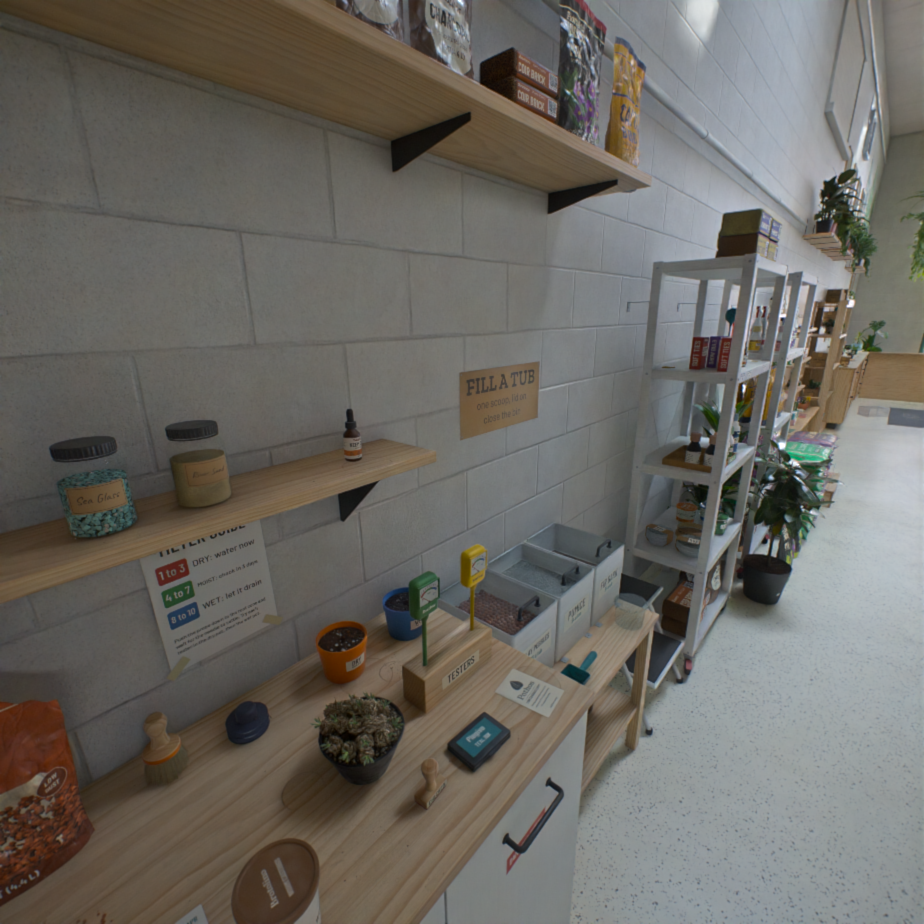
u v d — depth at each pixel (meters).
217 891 0.671
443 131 0.941
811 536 3.682
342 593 1.182
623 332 2.114
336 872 0.692
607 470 2.275
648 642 1.739
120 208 0.713
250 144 0.830
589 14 1.239
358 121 0.931
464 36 0.946
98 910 0.651
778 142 3.476
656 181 2.072
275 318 0.922
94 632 0.794
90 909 0.652
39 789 0.672
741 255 1.841
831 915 1.373
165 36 0.643
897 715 2.047
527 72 1.050
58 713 0.686
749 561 2.905
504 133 1.003
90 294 0.706
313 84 0.781
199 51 0.680
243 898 0.580
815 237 4.869
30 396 0.678
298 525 1.050
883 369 9.154
